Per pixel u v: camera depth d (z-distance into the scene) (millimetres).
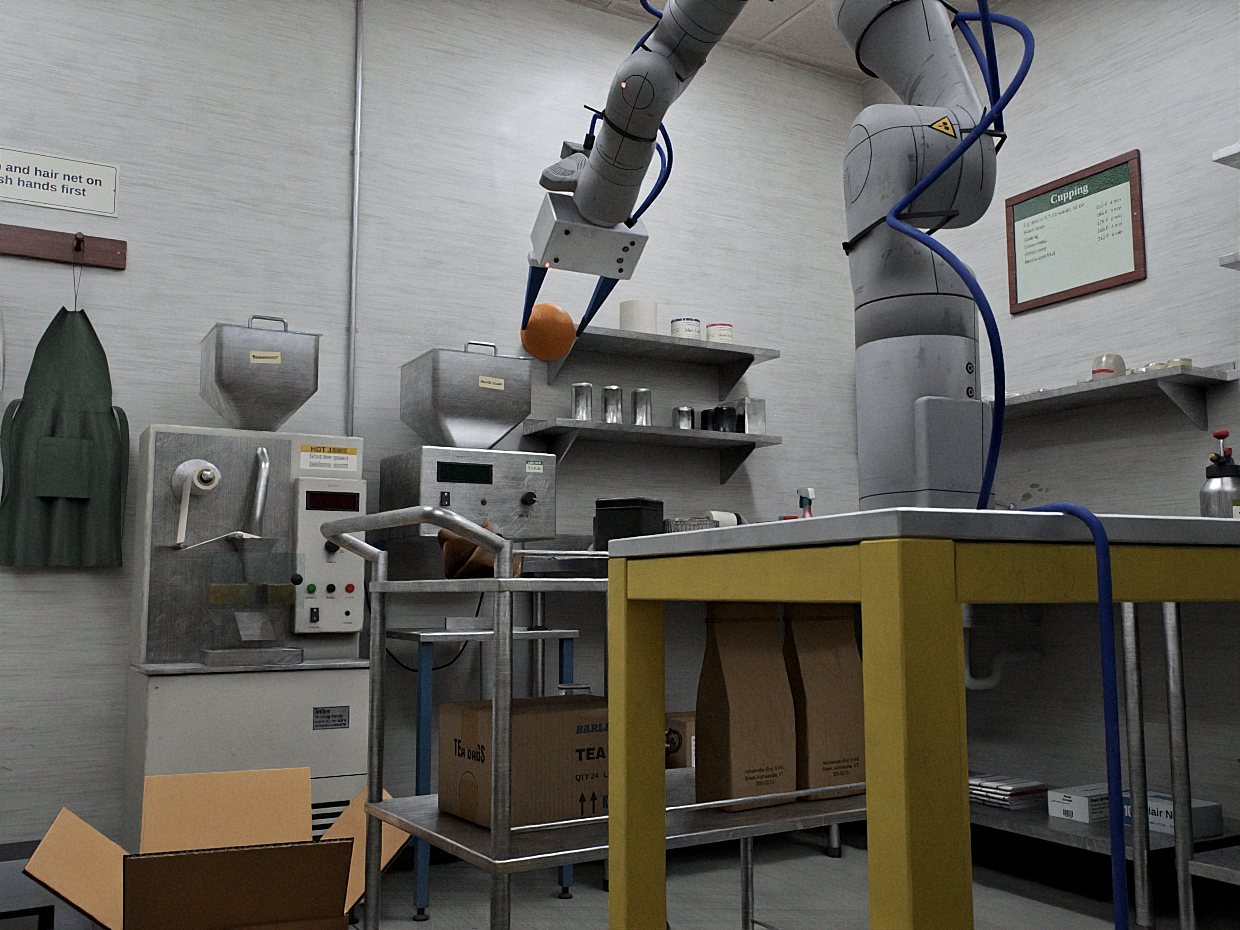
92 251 2983
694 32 1174
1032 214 3680
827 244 4295
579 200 1336
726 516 3731
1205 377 2988
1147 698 3235
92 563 2872
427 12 3558
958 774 582
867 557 608
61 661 2870
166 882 1555
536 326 1471
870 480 822
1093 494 3430
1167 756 3171
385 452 3348
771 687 1609
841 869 3227
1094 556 637
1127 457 3334
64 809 1999
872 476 820
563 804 1442
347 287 3340
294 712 2663
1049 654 3541
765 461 4046
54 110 2990
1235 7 3111
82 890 1655
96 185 3020
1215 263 3123
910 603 582
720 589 766
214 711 2575
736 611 1611
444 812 1540
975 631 3811
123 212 3050
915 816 569
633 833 895
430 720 2790
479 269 3560
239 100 3236
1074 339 3521
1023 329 3699
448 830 1424
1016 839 3609
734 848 3493
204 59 3198
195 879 1568
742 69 4172
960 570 599
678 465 3860
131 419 3009
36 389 2872
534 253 1396
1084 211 3502
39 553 2821
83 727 2880
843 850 3463
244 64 3253
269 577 2836
